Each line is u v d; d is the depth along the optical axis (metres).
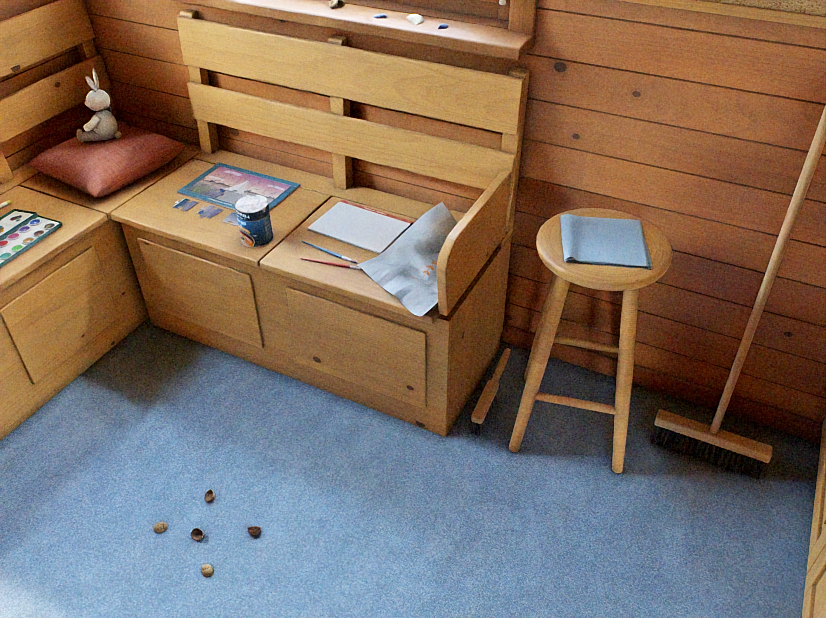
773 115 1.600
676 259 1.909
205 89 2.245
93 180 2.146
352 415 2.121
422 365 1.911
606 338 2.165
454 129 1.995
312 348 2.090
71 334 2.174
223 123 2.283
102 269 2.221
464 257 1.749
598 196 1.910
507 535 1.812
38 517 1.869
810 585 1.559
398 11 1.872
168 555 1.781
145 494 1.919
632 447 2.018
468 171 1.966
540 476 1.947
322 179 2.269
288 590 1.708
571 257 1.633
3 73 2.173
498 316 2.199
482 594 1.694
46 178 2.295
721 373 2.047
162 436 2.069
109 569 1.755
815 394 1.948
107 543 1.809
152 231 2.087
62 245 2.024
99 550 1.794
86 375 2.260
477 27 1.771
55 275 2.060
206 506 1.888
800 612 1.651
